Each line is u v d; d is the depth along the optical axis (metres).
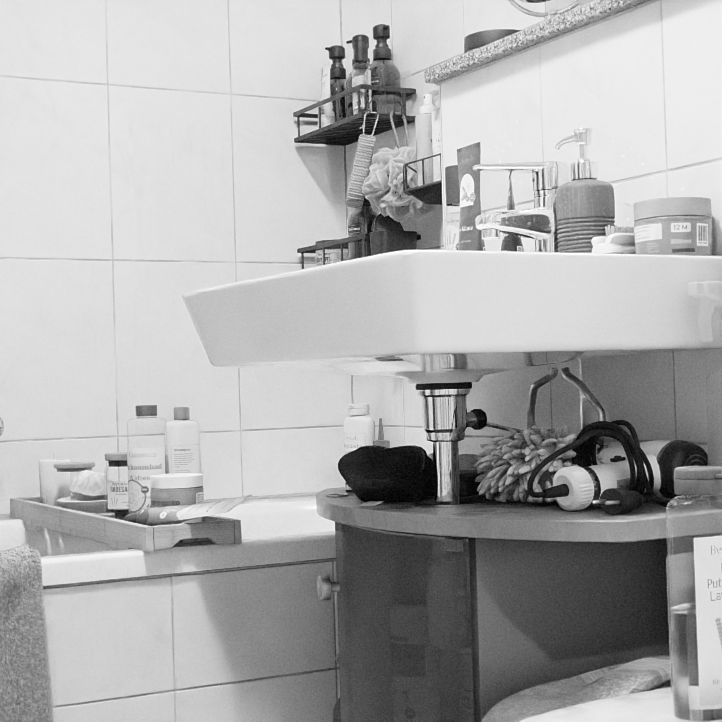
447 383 1.717
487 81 2.065
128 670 1.919
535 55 1.960
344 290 1.499
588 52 1.856
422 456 1.763
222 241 2.768
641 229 1.625
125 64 2.683
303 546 2.045
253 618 2.010
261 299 1.682
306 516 2.667
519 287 1.450
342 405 2.885
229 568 1.992
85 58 2.645
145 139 2.698
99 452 2.637
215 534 1.966
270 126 2.825
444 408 1.724
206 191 2.755
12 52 2.580
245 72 2.802
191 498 2.037
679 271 1.546
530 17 2.327
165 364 2.704
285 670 2.031
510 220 1.785
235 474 2.768
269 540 2.025
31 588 1.837
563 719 1.200
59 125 2.618
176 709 1.951
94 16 2.656
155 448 2.151
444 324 1.419
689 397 1.698
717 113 1.647
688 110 1.690
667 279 1.541
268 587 2.022
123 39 2.682
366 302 1.467
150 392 2.688
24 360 2.574
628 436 1.572
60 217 2.614
